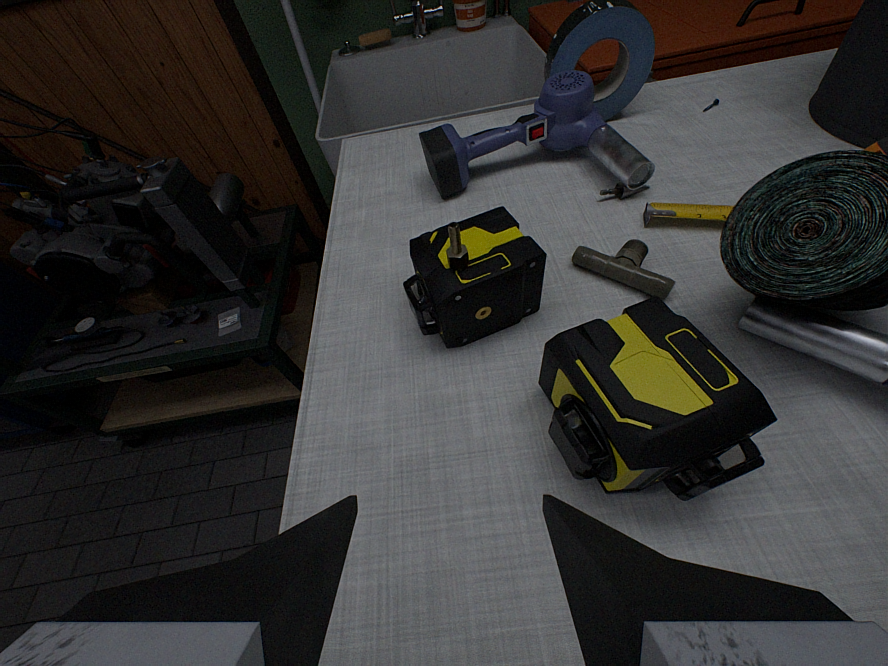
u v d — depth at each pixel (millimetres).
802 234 248
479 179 532
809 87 559
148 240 871
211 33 1133
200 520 1185
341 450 317
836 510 246
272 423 1361
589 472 258
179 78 1213
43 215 914
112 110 1262
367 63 1047
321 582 87
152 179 757
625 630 64
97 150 824
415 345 373
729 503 256
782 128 507
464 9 993
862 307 291
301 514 290
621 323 260
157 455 1341
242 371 1276
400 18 1018
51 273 915
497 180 525
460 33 1035
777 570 232
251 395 1212
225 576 73
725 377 226
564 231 443
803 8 750
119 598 67
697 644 55
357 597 253
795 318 292
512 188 509
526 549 256
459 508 277
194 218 824
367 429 325
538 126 485
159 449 1354
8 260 1676
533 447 297
